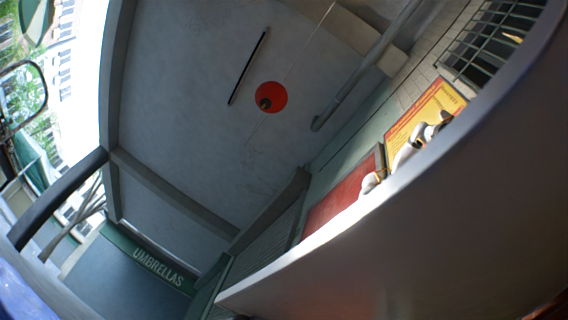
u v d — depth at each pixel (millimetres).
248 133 3483
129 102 3796
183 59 3047
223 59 2914
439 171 155
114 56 2969
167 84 3359
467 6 1347
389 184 186
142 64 3257
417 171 160
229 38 2728
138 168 4578
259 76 2933
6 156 1033
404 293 263
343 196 1715
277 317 430
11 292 109
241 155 3761
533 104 102
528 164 124
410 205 180
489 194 151
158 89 3457
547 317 198
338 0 2172
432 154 153
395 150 1462
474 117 126
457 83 1139
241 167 3909
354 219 204
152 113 3785
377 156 1559
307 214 2185
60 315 1423
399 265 229
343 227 213
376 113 2179
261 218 3359
